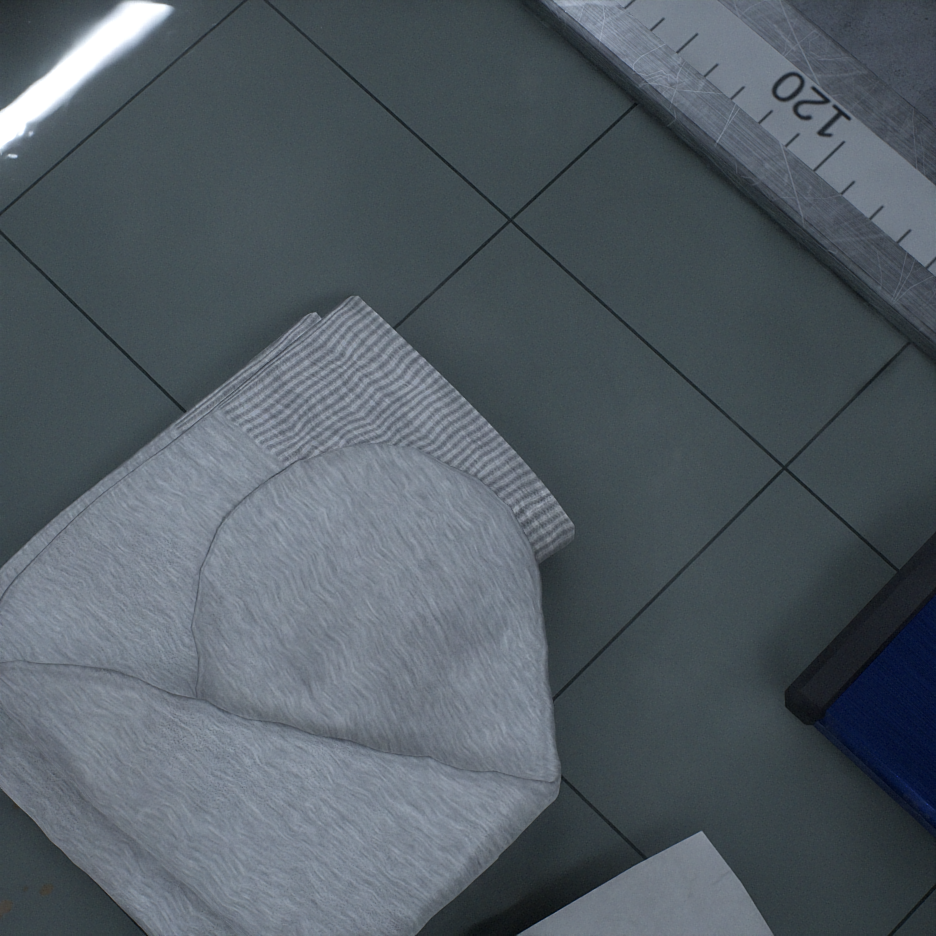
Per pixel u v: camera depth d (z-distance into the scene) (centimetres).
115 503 53.7
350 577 52.1
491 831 49.6
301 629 51.8
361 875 48.7
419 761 49.8
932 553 52.9
